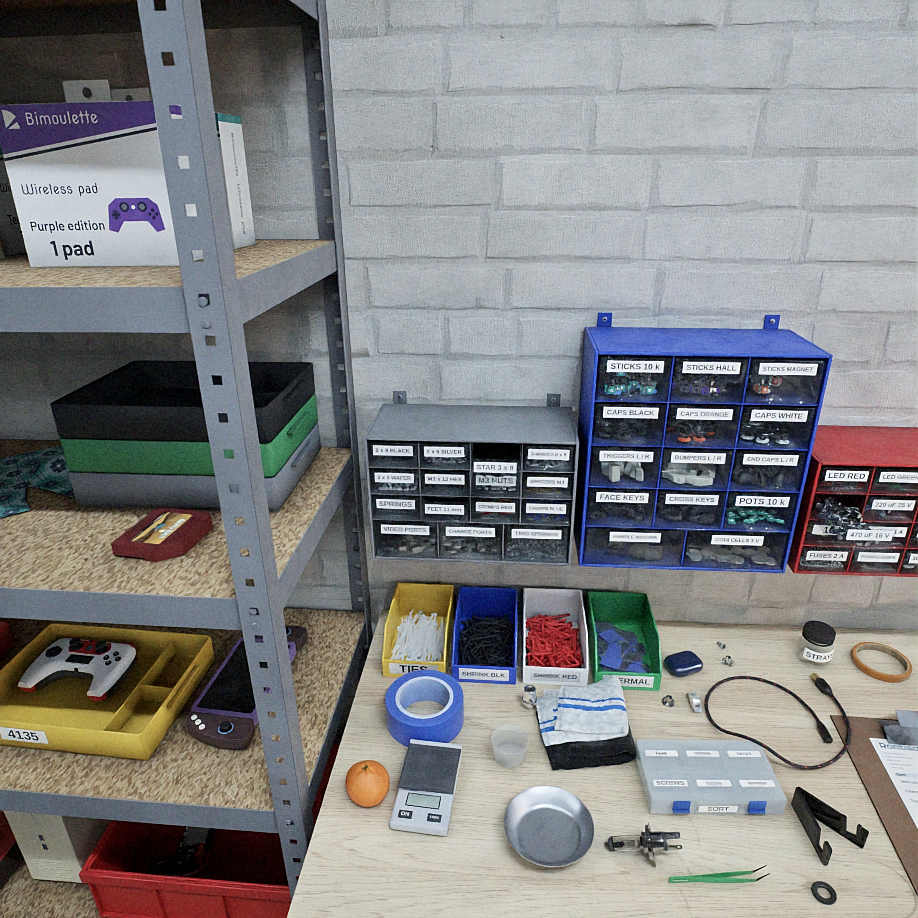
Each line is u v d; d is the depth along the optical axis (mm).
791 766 926
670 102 893
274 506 907
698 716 1014
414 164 951
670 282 987
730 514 997
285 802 880
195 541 837
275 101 932
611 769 926
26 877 1164
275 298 731
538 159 934
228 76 922
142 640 1135
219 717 987
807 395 927
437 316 1036
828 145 898
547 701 1027
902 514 972
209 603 735
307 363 1048
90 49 922
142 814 890
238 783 907
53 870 1136
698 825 844
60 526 882
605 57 878
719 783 869
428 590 1219
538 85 897
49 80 940
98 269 713
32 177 700
